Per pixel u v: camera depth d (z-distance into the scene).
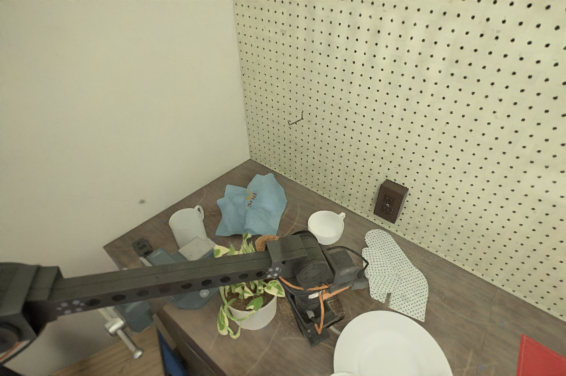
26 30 0.537
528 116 0.545
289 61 0.818
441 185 0.727
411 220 0.841
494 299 0.751
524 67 0.513
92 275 0.375
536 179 0.591
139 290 0.381
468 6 0.517
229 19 0.854
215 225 0.904
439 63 0.591
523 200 0.626
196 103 0.882
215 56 0.868
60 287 0.355
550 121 0.530
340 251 0.563
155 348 0.799
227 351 0.628
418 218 0.822
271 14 0.775
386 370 0.605
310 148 0.945
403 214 0.849
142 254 0.794
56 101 0.610
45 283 0.348
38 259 0.710
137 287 0.376
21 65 0.549
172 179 0.927
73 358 0.911
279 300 0.723
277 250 0.464
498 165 0.621
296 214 0.957
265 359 0.619
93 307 0.370
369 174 0.850
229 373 0.597
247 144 1.150
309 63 0.781
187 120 0.882
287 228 0.908
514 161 0.598
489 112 0.581
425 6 0.556
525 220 0.645
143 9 0.667
